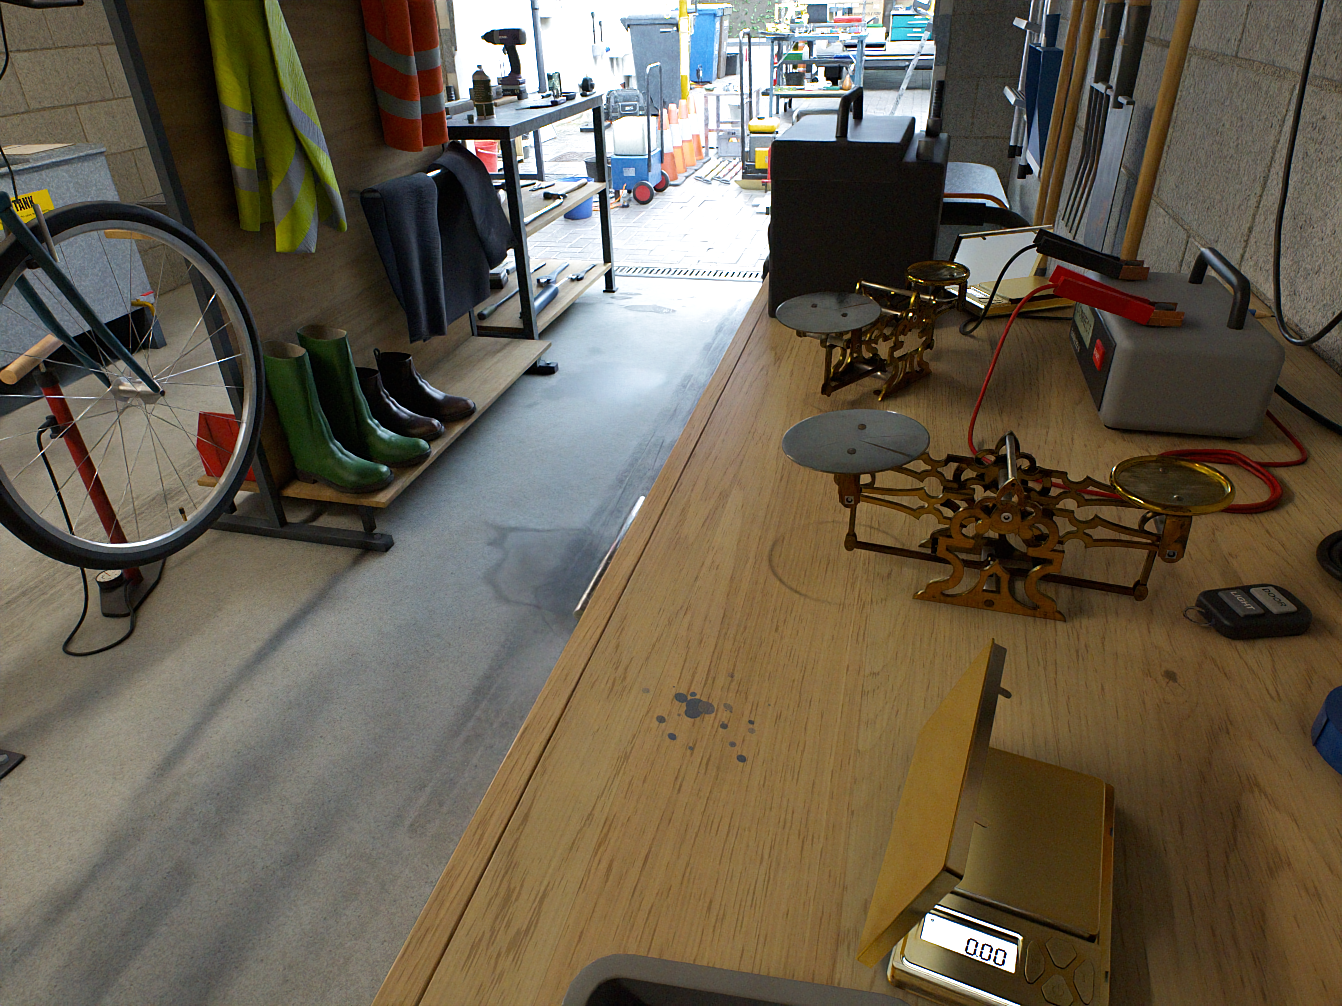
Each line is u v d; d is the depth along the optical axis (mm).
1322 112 863
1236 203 1069
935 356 848
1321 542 542
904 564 548
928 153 837
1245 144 1057
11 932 1303
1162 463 485
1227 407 653
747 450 689
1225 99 1140
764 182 5799
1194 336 645
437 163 2646
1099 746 413
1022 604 498
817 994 291
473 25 4387
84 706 1731
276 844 1432
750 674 465
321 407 2270
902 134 869
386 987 324
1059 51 2189
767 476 652
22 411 3045
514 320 3284
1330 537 545
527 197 3527
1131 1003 308
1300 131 909
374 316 2564
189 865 1400
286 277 2173
